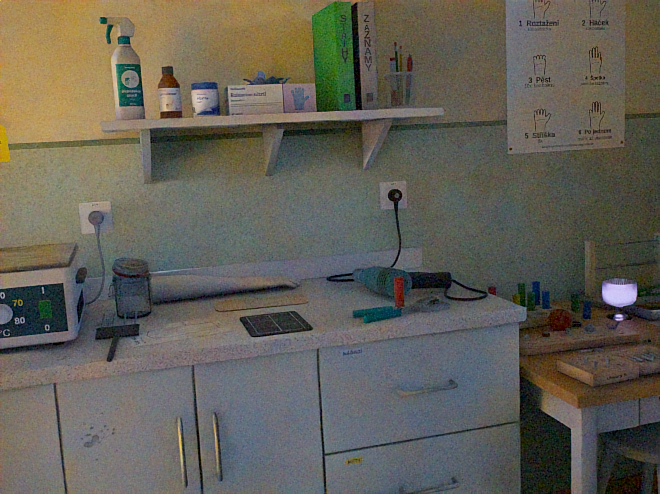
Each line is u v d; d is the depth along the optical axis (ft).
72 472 4.636
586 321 6.782
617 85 7.534
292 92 5.986
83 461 4.646
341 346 5.031
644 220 7.848
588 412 5.071
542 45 7.240
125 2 6.135
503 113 7.228
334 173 6.828
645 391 5.061
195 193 6.498
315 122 6.398
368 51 6.027
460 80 7.057
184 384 4.762
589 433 5.096
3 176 6.048
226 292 6.232
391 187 6.965
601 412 5.141
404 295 5.744
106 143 6.236
